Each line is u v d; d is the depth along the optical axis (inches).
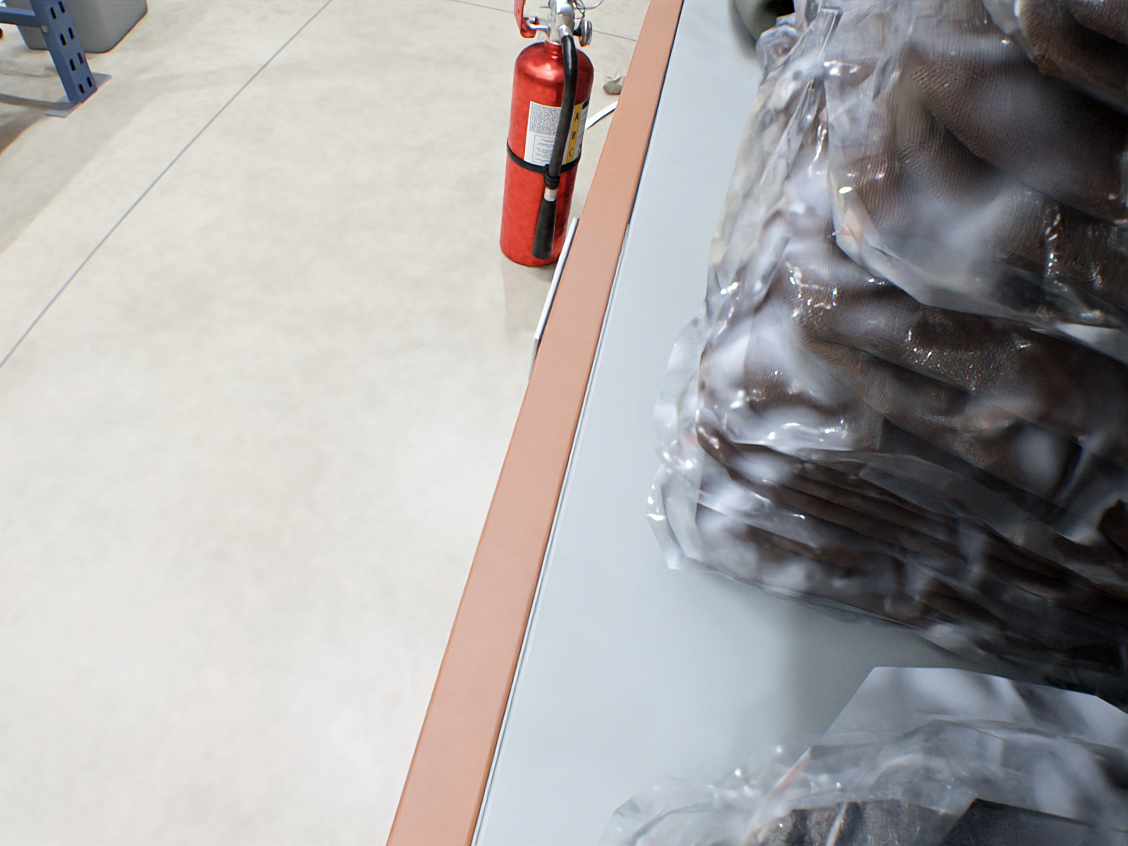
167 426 32.97
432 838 6.81
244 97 48.48
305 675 27.56
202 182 42.89
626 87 15.09
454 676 7.77
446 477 33.47
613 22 61.38
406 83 51.63
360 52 53.48
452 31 56.93
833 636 8.59
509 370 37.51
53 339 34.86
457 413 35.57
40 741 24.48
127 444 32.13
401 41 55.10
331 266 40.11
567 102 31.04
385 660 28.36
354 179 44.64
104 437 32.16
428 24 57.19
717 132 14.54
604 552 8.86
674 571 8.83
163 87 48.27
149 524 30.12
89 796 23.76
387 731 26.81
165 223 40.50
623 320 11.12
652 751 7.58
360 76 51.51
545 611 8.33
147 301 37.04
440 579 30.62
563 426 9.85
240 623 28.33
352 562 30.51
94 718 25.33
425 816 6.92
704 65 16.16
